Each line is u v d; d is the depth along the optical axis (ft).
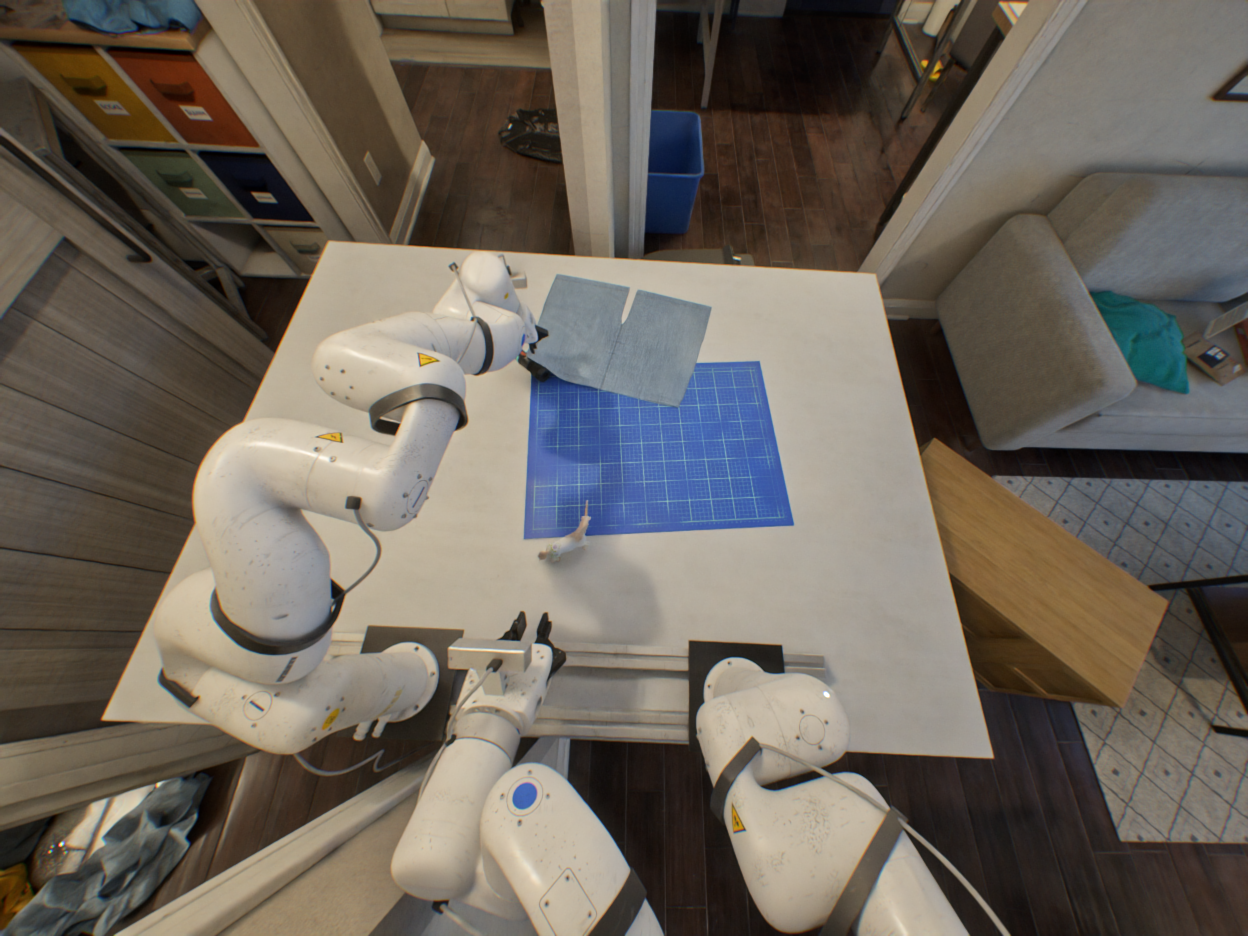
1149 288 5.231
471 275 2.088
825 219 8.109
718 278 3.925
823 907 1.142
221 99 4.732
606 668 2.604
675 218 7.509
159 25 4.202
